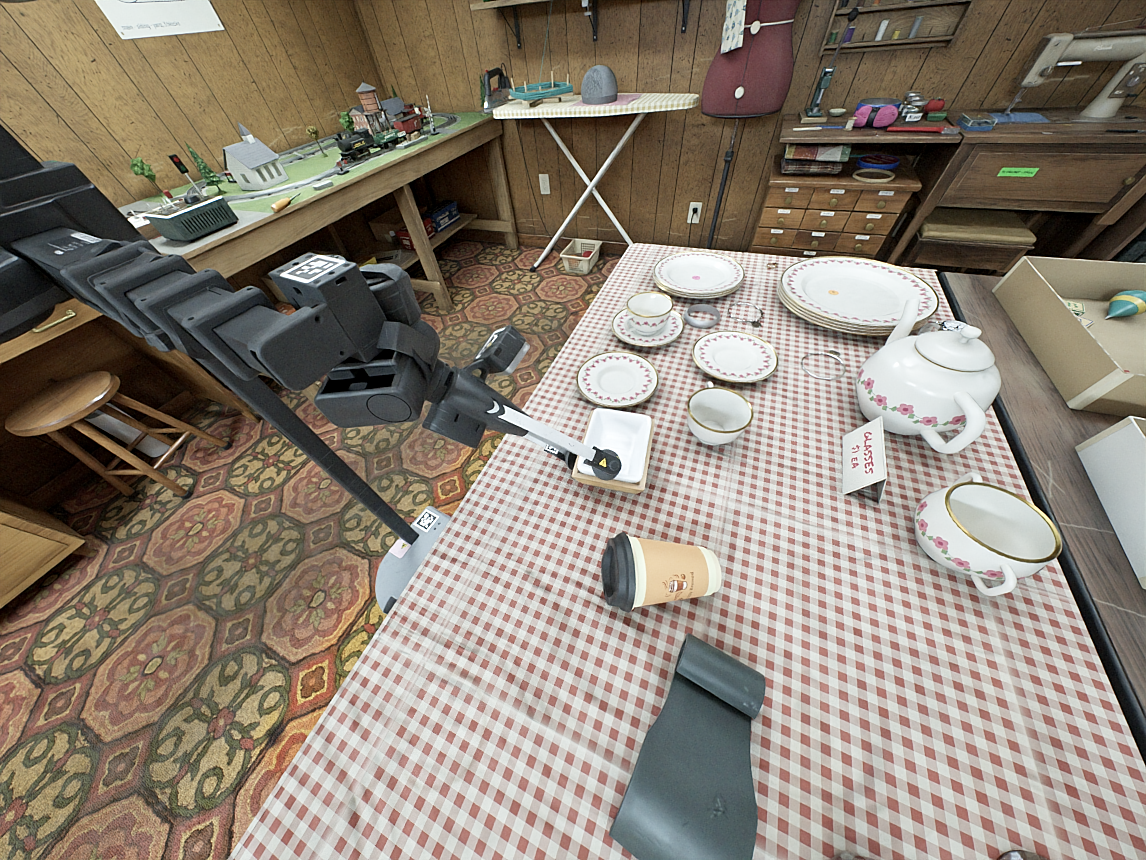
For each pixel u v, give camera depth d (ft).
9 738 3.228
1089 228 4.319
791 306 2.240
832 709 1.070
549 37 6.016
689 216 7.160
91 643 3.701
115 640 3.700
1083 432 1.597
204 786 2.903
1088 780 0.937
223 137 5.571
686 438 1.763
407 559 3.451
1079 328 1.727
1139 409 1.587
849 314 2.094
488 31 6.270
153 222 3.571
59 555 3.990
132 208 4.690
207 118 5.360
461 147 6.381
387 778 1.055
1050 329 1.867
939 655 1.131
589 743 1.067
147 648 3.623
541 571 1.406
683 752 0.946
